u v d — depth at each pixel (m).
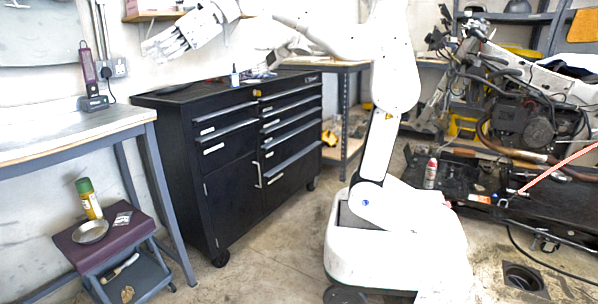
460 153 1.881
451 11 2.719
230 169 1.182
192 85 1.344
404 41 0.730
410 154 1.916
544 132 1.185
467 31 1.393
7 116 0.767
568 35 1.810
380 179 0.962
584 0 2.070
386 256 0.860
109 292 0.981
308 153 1.704
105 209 1.033
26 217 0.866
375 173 0.958
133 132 0.824
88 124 0.732
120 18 1.044
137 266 1.144
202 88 1.223
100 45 0.979
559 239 1.103
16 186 0.829
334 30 0.597
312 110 1.686
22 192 0.845
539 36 2.295
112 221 0.958
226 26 1.603
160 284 1.028
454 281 0.814
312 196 1.934
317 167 1.920
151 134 0.882
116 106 0.970
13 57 0.752
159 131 1.052
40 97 0.846
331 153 2.172
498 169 1.721
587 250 1.056
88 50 0.854
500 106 1.227
